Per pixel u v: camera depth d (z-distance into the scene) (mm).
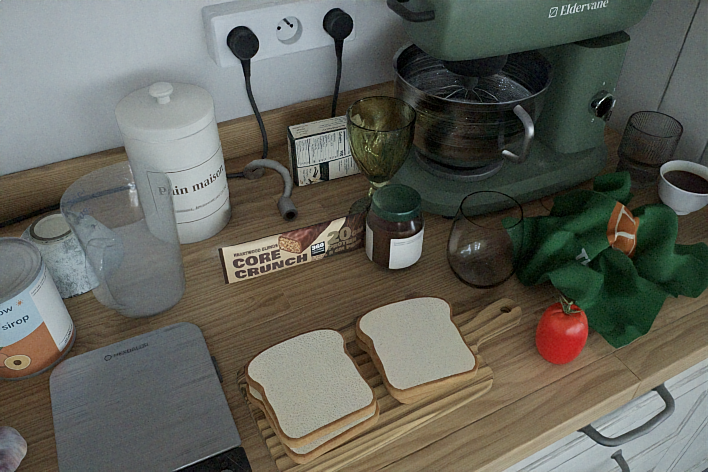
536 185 850
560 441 725
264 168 930
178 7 788
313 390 586
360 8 915
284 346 625
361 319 653
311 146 851
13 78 746
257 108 867
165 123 687
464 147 772
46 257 709
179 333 660
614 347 678
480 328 679
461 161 796
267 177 912
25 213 840
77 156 846
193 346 647
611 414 757
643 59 929
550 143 908
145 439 565
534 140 927
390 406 603
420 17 676
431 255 788
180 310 713
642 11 789
